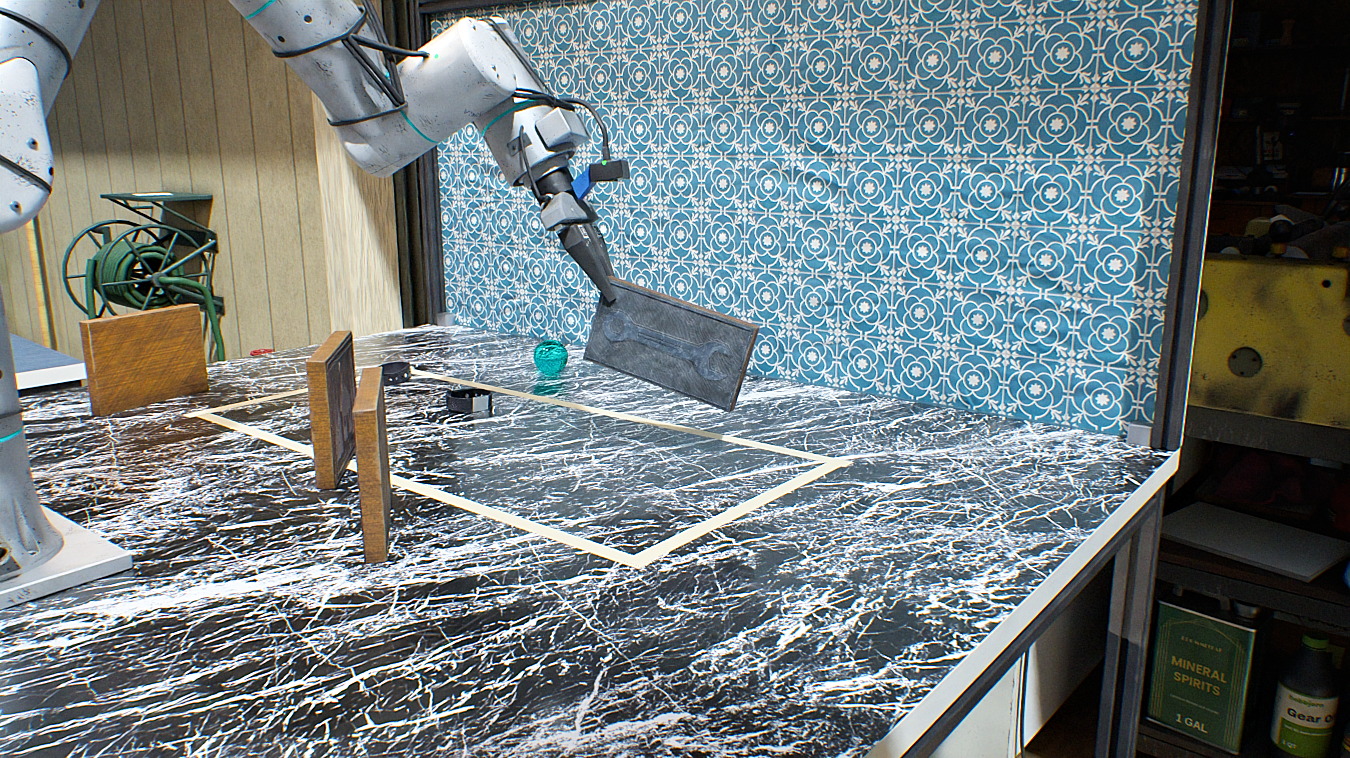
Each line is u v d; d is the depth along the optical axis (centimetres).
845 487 117.8
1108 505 111.6
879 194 152.5
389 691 74.9
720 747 67.8
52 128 367.5
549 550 100.3
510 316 209.3
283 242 274.6
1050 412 142.3
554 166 126.4
